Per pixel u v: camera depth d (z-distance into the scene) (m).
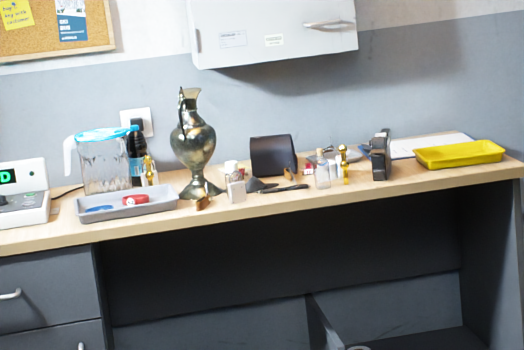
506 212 2.659
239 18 2.688
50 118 2.830
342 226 3.000
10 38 2.749
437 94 3.014
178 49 2.852
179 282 2.947
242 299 2.992
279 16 2.706
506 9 2.996
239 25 2.692
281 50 2.726
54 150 2.850
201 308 2.976
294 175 2.703
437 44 2.981
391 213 3.018
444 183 2.521
